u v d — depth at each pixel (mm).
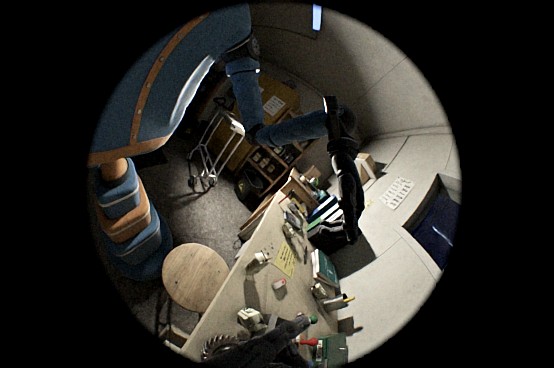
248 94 243
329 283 410
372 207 649
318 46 481
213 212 1132
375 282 259
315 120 190
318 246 651
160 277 321
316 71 986
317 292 305
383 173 724
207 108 1829
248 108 274
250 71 193
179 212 798
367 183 883
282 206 731
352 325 147
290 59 1008
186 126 1345
